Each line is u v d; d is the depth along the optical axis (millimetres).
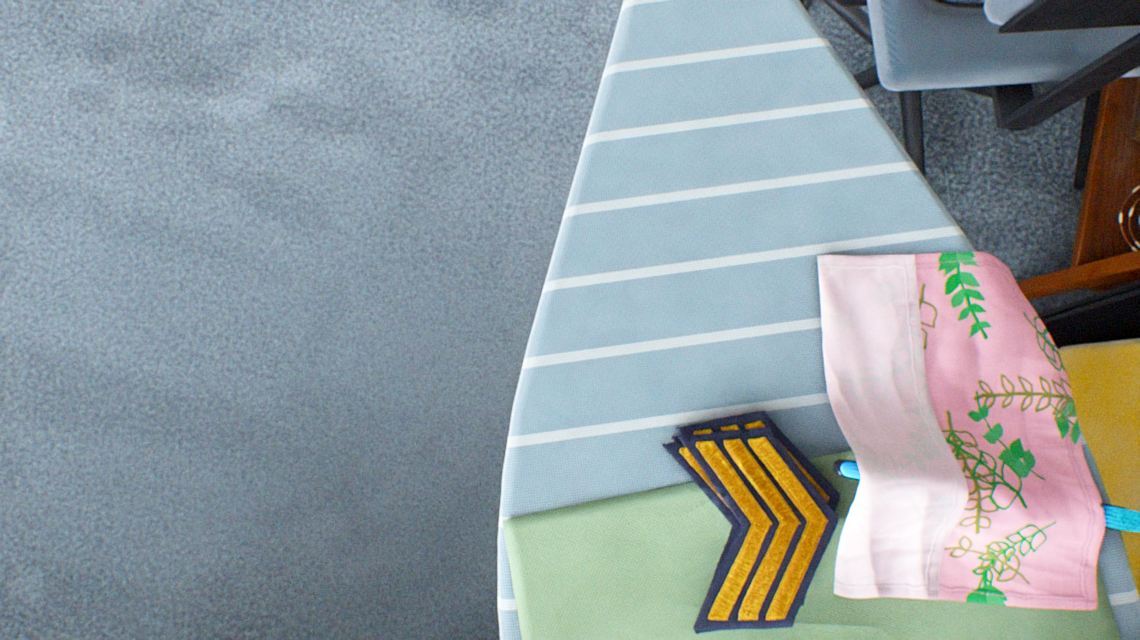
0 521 1214
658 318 368
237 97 1339
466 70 1350
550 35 1362
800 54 392
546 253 1294
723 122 385
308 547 1210
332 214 1304
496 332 1270
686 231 375
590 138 386
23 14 1364
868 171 381
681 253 373
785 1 397
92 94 1339
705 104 387
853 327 364
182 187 1310
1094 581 346
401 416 1246
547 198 1310
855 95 388
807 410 361
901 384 360
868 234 375
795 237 375
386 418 1245
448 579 1203
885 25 917
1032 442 355
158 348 1263
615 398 361
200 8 1368
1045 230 1305
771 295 370
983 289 369
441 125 1332
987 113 1341
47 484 1224
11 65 1347
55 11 1365
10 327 1267
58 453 1233
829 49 393
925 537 341
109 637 1185
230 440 1238
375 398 1250
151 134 1327
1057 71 912
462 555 1209
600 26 1366
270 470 1230
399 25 1364
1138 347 988
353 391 1252
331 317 1273
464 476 1230
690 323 367
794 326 367
